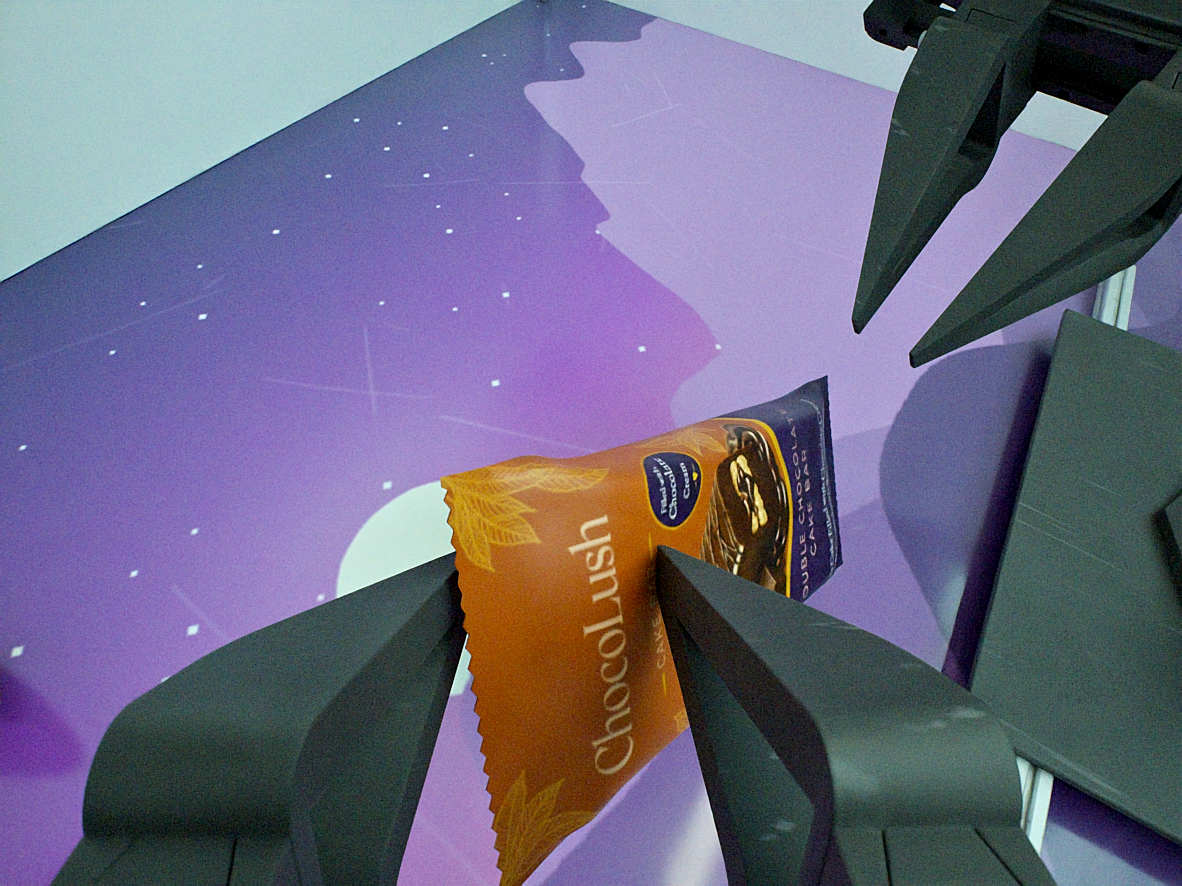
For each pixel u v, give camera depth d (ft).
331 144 2.247
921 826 0.221
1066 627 1.272
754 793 0.333
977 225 2.204
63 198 1.802
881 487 1.547
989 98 0.624
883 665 0.270
